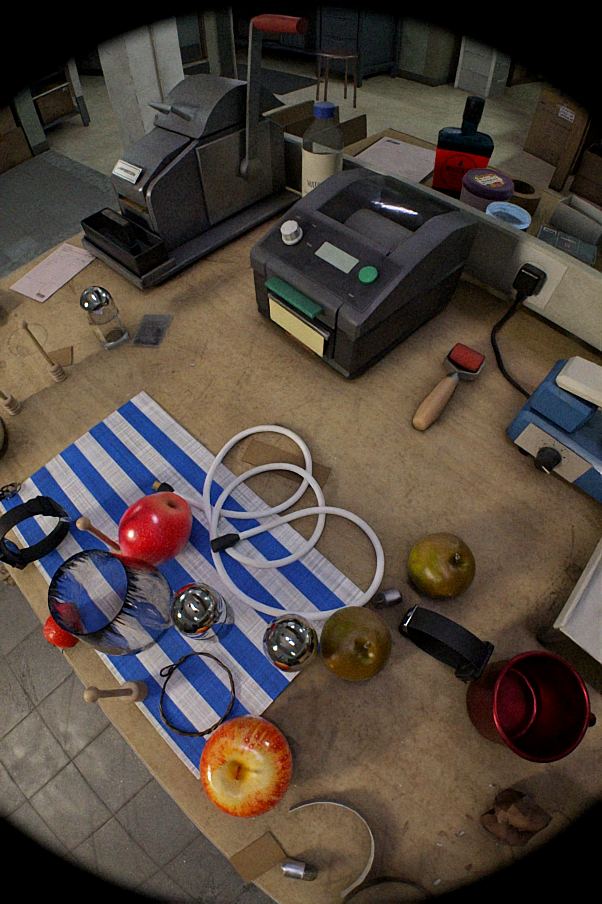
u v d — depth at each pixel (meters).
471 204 0.800
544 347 0.586
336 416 0.530
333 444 0.509
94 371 0.576
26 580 0.431
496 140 2.888
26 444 0.518
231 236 0.704
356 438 0.513
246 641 0.399
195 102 0.569
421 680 0.379
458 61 3.496
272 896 0.291
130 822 0.963
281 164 0.726
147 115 1.998
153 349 0.594
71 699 1.119
